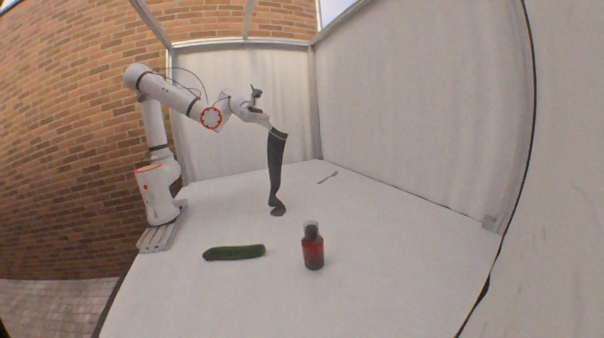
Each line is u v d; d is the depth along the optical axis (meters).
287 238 0.493
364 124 0.913
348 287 0.309
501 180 0.344
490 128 0.357
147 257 0.351
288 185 0.923
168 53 0.765
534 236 0.083
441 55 0.442
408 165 0.697
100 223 0.737
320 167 1.214
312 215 0.616
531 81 0.193
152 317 0.185
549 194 0.074
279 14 1.120
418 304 0.233
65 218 0.523
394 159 0.768
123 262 0.859
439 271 0.293
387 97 0.731
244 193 0.846
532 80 0.189
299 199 0.751
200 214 0.636
